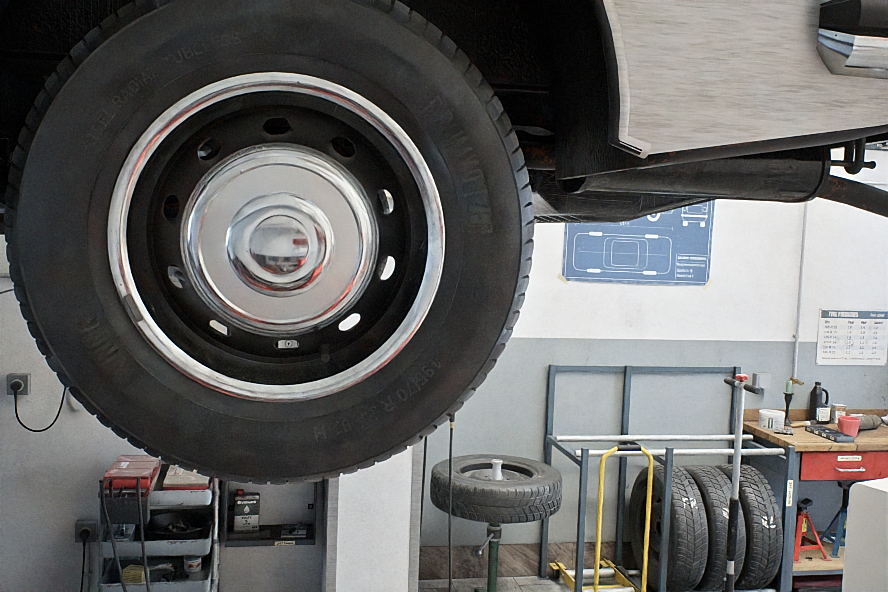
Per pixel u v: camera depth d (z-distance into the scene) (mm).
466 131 1025
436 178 1052
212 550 3605
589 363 4773
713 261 4849
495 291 1070
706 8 1037
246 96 1030
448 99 1015
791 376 4986
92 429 3776
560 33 1225
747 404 4953
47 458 3754
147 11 956
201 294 1042
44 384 3727
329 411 1082
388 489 3661
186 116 1000
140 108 979
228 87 995
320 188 1025
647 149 1043
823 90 1082
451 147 1031
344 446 1081
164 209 1295
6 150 1231
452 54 1032
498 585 4665
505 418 4716
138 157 996
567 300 4722
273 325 1053
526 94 1364
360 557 3664
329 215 1029
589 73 1168
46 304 996
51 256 985
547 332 4718
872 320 5038
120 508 3350
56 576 3799
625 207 1568
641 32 1025
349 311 1095
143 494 3418
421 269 1093
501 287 1071
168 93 983
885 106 1104
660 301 4814
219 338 1104
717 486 4400
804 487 5057
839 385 5043
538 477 4140
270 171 1015
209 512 3863
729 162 1344
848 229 4973
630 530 4784
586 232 4704
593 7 1008
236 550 3924
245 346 1107
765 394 4968
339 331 1114
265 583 3958
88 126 965
